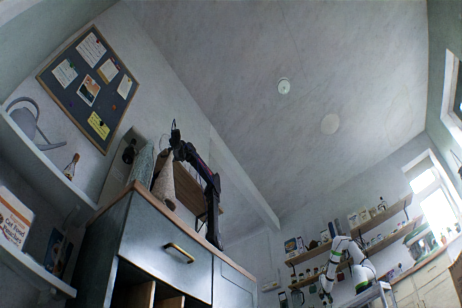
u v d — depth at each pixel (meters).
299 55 1.902
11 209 0.399
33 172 0.517
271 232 3.402
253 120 2.317
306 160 2.698
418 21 1.586
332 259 2.022
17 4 0.288
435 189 2.132
